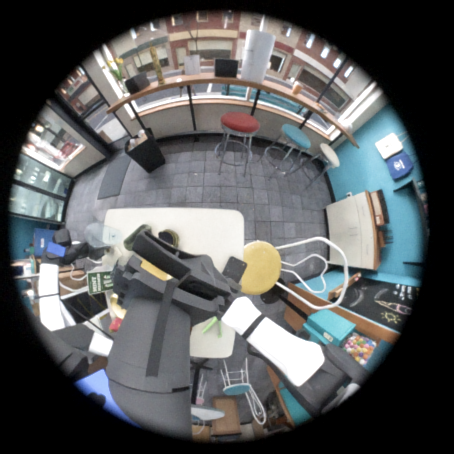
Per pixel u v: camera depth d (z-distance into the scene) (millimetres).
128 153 707
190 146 1264
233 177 1200
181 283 75
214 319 297
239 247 347
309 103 363
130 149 711
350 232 688
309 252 1098
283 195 1193
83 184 1160
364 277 420
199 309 66
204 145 1270
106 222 341
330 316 287
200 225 353
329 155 596
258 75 282
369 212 416
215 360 827
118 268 50
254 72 264
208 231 351
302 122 725
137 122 799
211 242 347
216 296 82
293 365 50
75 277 671
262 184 1201
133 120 743
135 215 351
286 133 609
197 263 122
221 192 1166
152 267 320
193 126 1029
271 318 963
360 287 343
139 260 60
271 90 360
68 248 128
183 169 1200
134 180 1171
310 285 807
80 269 829
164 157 1229
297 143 601
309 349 59
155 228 347
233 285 225
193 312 67
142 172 1190
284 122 873
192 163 1216
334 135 696
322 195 1242
